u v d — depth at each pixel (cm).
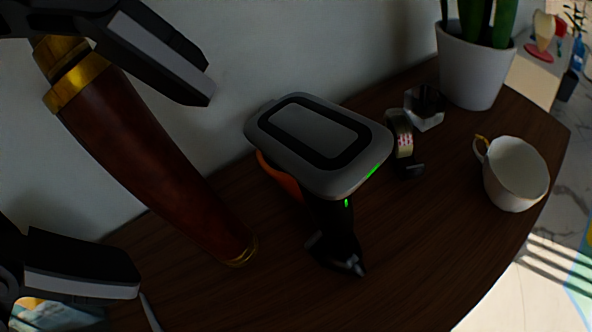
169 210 16.4
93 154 11.5
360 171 8.1
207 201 19.0
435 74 40.3
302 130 10.2
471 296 16.0
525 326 39.9
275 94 36.6
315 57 35.4
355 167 8.1
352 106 40.1
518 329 41.1
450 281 18.0
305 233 27.1
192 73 5.6
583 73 92.5
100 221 34.5
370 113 37.6
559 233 53.2
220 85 31.6
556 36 55.6
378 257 22.6
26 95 17.0
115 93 10.7
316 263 24.2
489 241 18.6
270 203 31.4
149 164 13.7
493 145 20.7
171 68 5.1
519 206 16.0
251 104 35.8
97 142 10.8
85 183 29.2
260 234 28.6
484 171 20.4
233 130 37.2
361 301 20.0
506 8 15.5
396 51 41.6
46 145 22.4
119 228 37.6
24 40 13.1
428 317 16.6
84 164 27.6
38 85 17.7
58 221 29.4
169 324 22.6
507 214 19.4
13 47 12.4
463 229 20.9
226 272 26.2
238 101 34.5
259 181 34.6
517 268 57.5
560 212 58.1
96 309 23.3
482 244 18.8
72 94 8.5
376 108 38.0
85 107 9.4
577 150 67.2
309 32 32.2
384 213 25.7
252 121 11.7
